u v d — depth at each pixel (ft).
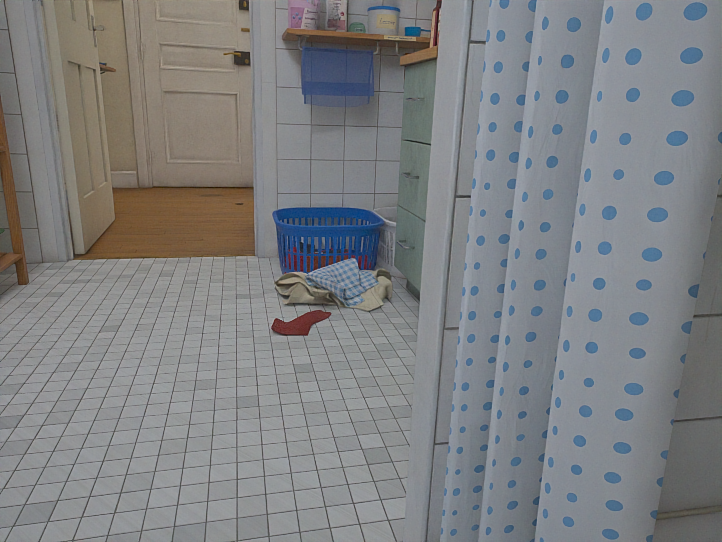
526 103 1.294
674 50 1.050
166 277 7.052
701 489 2.513
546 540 1.394
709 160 1.085
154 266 7.514
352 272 6.456
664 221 1.128
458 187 1.840
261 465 3.411
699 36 1.036
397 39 6.897
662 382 1.210
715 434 2.431
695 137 1.079
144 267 7.450
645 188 1.121
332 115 7.735
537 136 1.314
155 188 14.465
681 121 1.077
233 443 3.626
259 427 3.814
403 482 3.301
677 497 2.495
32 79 6.860
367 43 7.304
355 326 5.660
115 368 4.594
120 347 4.993
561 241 1.411
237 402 4.131
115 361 4.719
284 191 7.897
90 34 8.976
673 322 1.174
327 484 3.260
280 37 7.300
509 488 1.604
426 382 2.112
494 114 1.463
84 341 5.092
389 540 2.855
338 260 7.327
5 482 3.204
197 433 3.725
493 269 1.594
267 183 7.838
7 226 7.255
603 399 1.252
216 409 4.023
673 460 2.423
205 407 4.044
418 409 2.219
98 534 2.839
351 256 7.665
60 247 7.492
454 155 1.802
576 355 1.249
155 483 3.225
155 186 14.723
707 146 1.079
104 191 9.474
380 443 3.678
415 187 5.927
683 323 1.170
